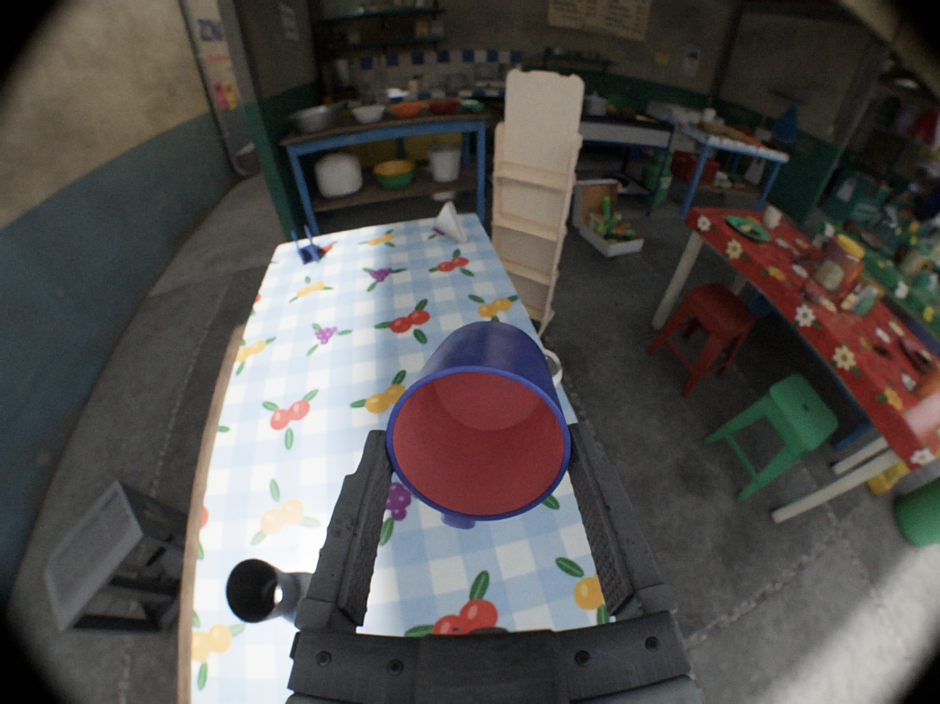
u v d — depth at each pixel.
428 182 2.433
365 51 2.812
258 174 3.917
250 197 3.284
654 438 1.334
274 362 0.663
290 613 0.354
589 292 1.989
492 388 0.248
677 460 1.258
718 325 1.210
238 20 1.071
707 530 1.046
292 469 0.507
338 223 2.624
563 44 3.137
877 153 3.557
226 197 3.404
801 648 0.673
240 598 0.315
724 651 0.737
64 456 1.095
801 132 2.776
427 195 2.955
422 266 0.889
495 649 0.055
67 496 0.959
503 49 3.108
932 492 0.745
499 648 0.055
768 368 1.586
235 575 0.323
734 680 0.662
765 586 0.862
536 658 0.053
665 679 0.057
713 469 1.216
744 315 1.234
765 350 1.682
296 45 2.040
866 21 1.273
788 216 3.358
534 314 1.682
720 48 3.200
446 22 2.757
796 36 2.248
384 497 0.149
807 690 0.569
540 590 0.395
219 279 2.147
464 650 0.055
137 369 1.545
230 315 1.863
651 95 3.768
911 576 0.706
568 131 1.021
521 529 0.456
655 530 1.071
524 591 0.395
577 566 0.416
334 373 0.646
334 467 0.515
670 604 0.081
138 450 1.197
